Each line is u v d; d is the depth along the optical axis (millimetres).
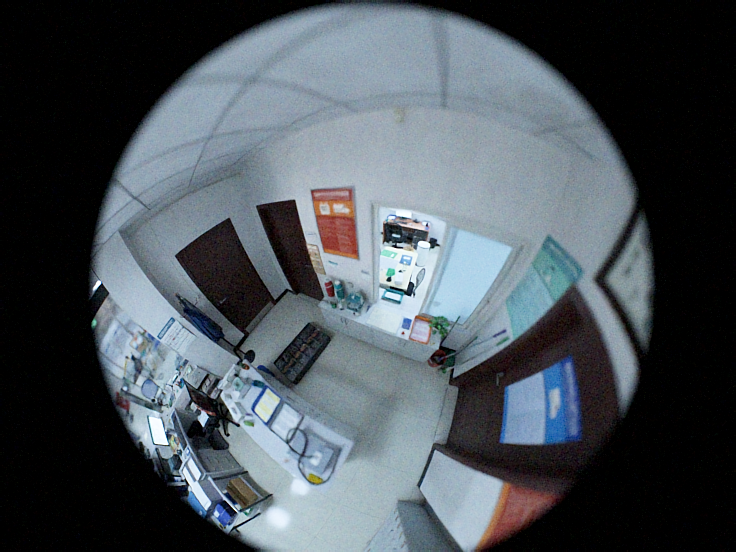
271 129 582
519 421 485
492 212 779
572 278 367
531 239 715
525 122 224
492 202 735
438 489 525
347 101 454
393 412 1580
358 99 436
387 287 3271
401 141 720
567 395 241
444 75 169
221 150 505
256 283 2362
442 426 1359
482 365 1155
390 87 319
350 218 1318
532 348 691
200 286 1310
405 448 1206
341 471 975
